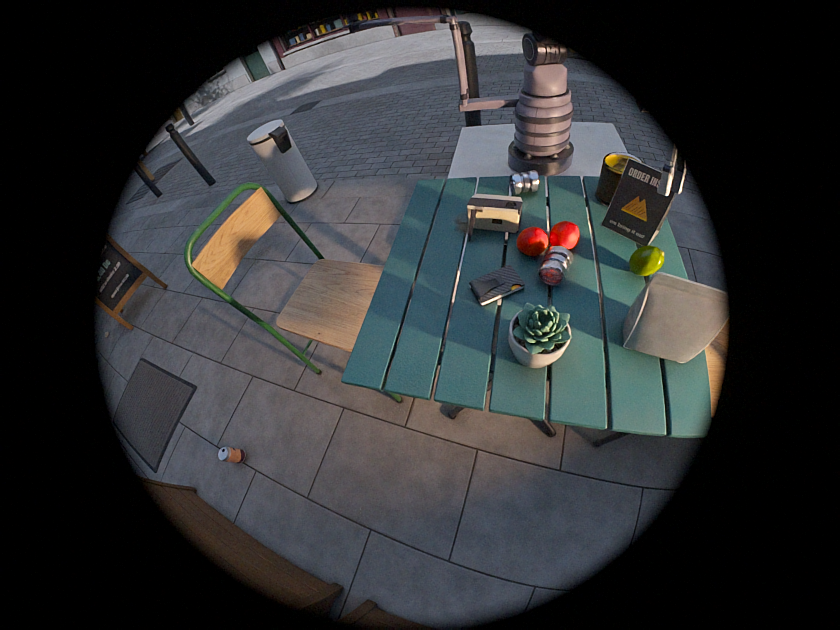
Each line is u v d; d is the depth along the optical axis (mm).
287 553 949
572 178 625
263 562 816
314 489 1065
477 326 480
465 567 819
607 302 444
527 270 516
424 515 935
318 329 905
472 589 776
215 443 1273
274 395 1342
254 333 1598
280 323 960
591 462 894
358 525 961
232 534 919
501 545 831
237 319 1700
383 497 997
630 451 875
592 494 842
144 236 2999
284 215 938
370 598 817
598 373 391
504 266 569
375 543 917
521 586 746
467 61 1428
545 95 632
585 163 789
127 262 1877
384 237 1768
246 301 1769
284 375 1391
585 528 793
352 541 935
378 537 926
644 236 471
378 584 840
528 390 405
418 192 727
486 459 988
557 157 758
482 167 886
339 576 876
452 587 793
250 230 858
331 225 1979
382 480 1031
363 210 1982
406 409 1156
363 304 915
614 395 370
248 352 1531
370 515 972
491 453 994
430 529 907
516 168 825
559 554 772
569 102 657
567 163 771
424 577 827
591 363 401
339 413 1216
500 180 677
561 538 797
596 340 417
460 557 839
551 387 399
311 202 2227
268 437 1230
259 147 1851
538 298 480
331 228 1959
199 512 957
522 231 515
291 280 1764
